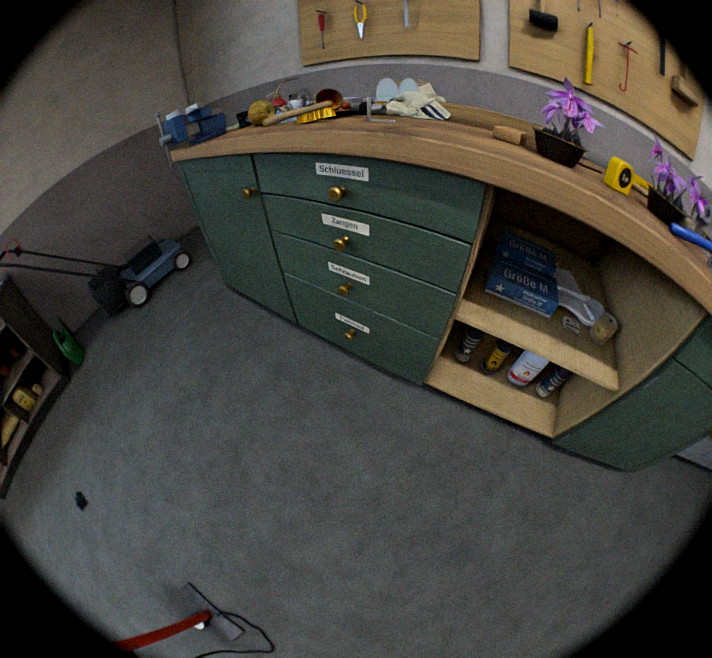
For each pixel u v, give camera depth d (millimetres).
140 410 884
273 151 487
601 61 227
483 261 748
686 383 188
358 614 379
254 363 1079
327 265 706
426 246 486
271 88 1026
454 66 596
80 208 1001
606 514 407
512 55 434
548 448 707
